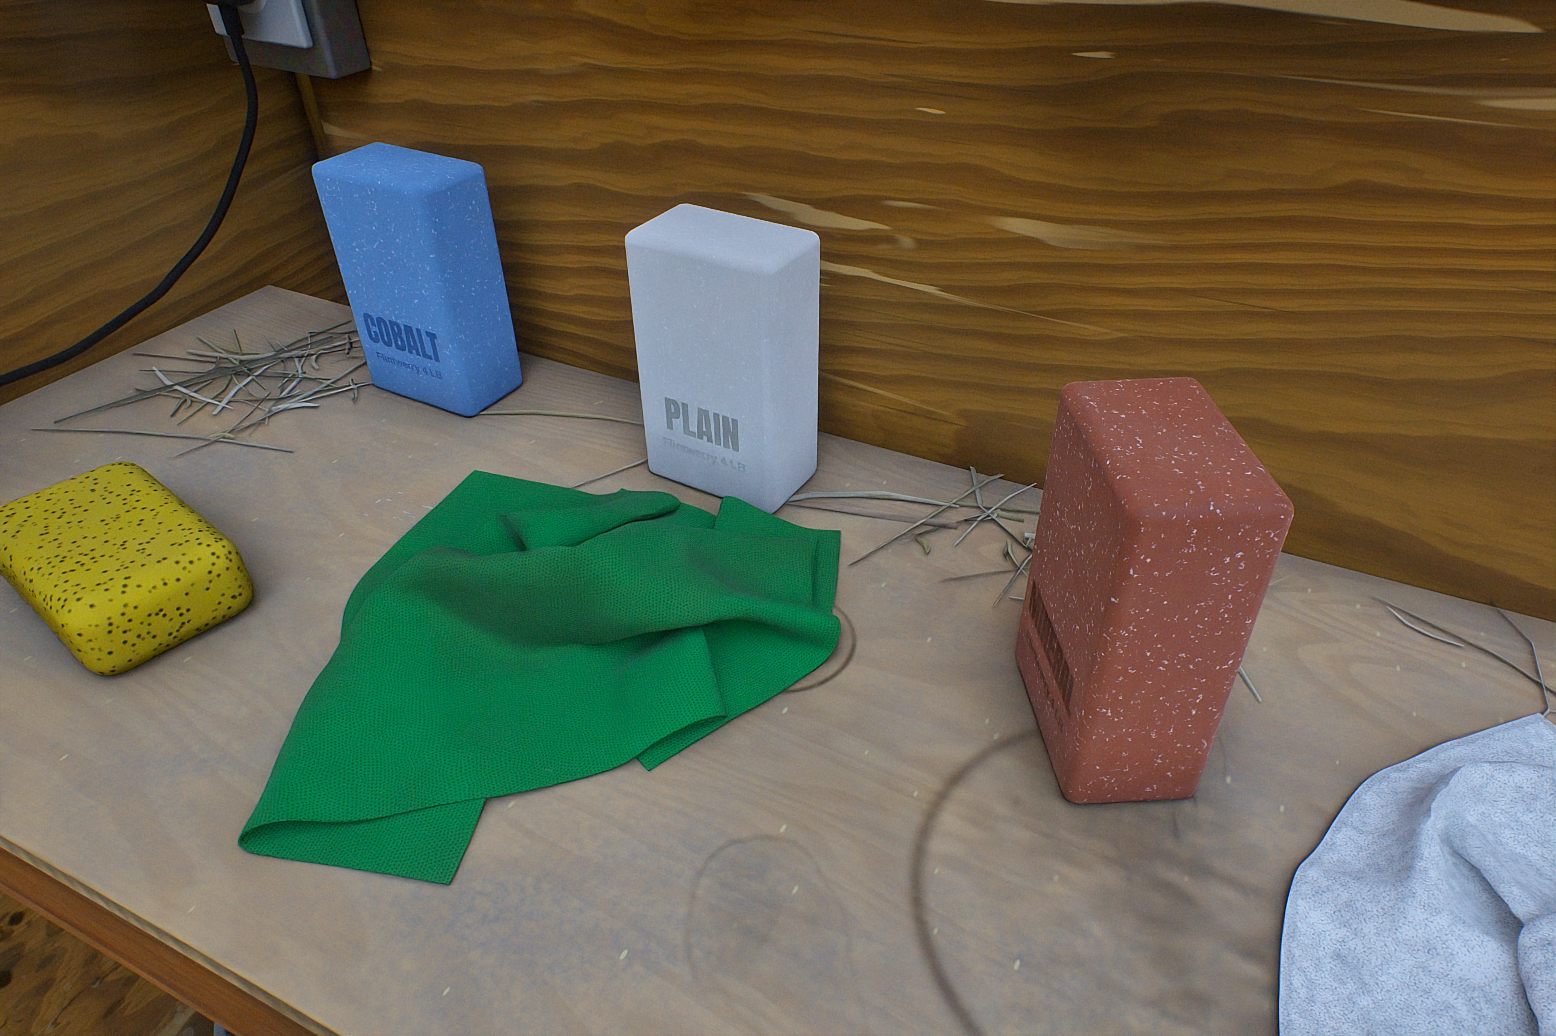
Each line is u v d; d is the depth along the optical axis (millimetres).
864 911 431
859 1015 397
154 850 460
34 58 726
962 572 603
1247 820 465
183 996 482
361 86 753
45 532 559
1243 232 532
